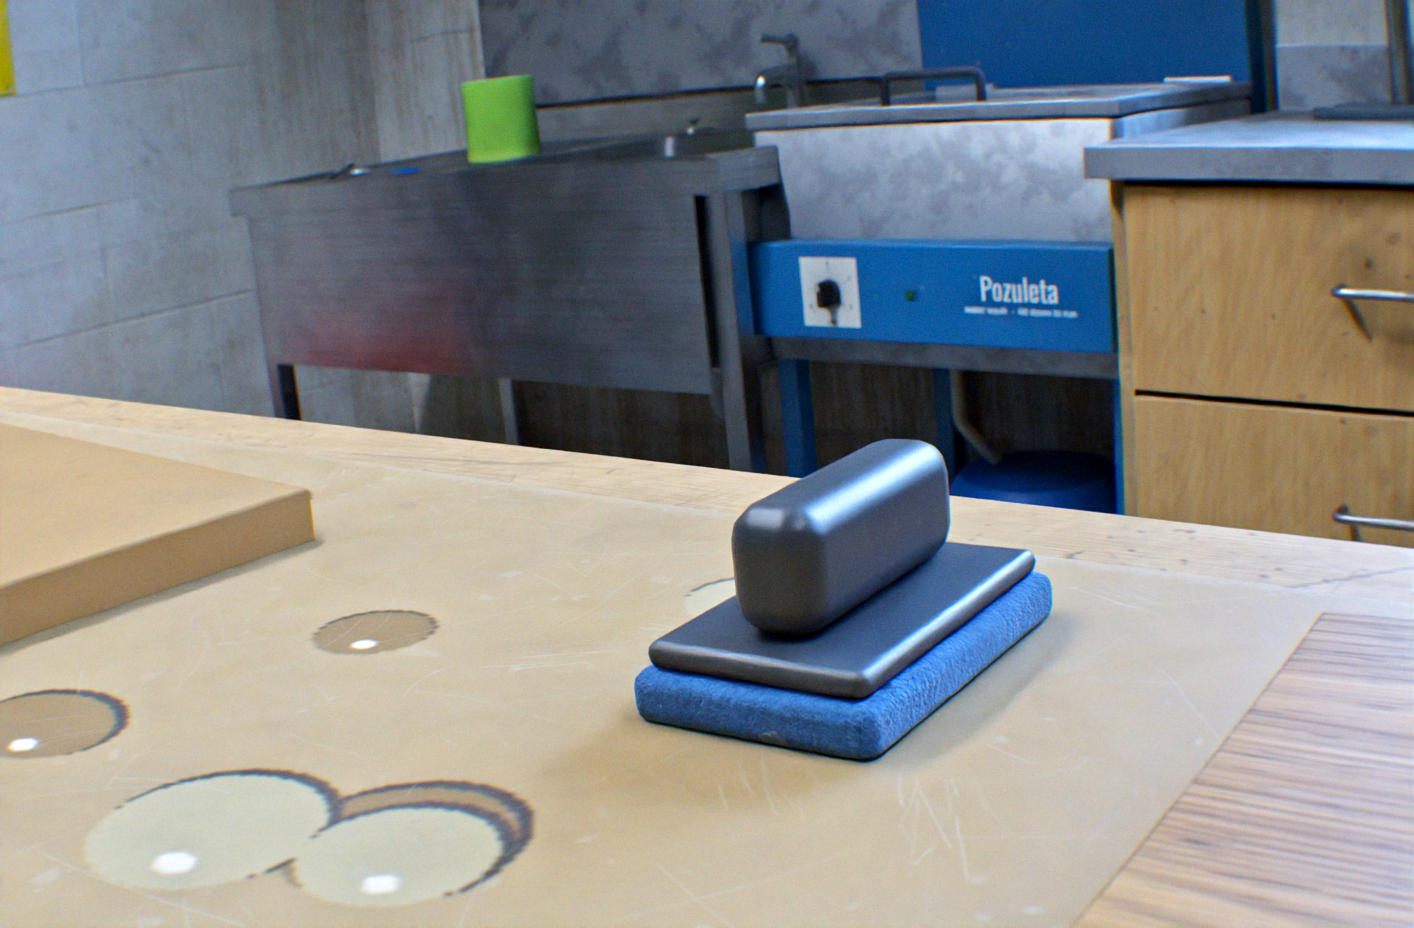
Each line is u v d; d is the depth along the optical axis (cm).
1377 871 20.2
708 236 203.1
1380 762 23.3
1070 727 31.3
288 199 256.9
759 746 32.2
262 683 38.4
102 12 281.0
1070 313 177.4
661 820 29.5
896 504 34.6
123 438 71.0
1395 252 143.1
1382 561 38.4
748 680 32.5
